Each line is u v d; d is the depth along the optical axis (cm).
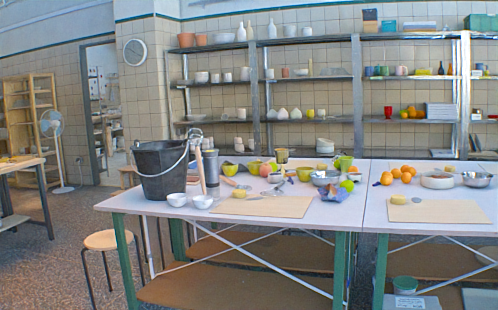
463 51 300.7
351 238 197.7
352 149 390.3
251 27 408.0
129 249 310.4
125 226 365.7
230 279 212.7
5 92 504.6
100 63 818.1
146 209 169.1
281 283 205.0
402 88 368.3
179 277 217.2
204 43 394.9
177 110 437.0
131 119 419.9
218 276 216.9
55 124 488.2
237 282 208.9
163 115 408.6
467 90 306.8
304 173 198.6
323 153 376.7
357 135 350.5
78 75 504.3
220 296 194.8
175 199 167.8
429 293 179.5
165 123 412.9
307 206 160.8
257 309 180.9
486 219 128.8
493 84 334.9
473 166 212.4
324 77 352.3
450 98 353.4
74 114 520.9
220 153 407.7
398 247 237.3
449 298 172.2
